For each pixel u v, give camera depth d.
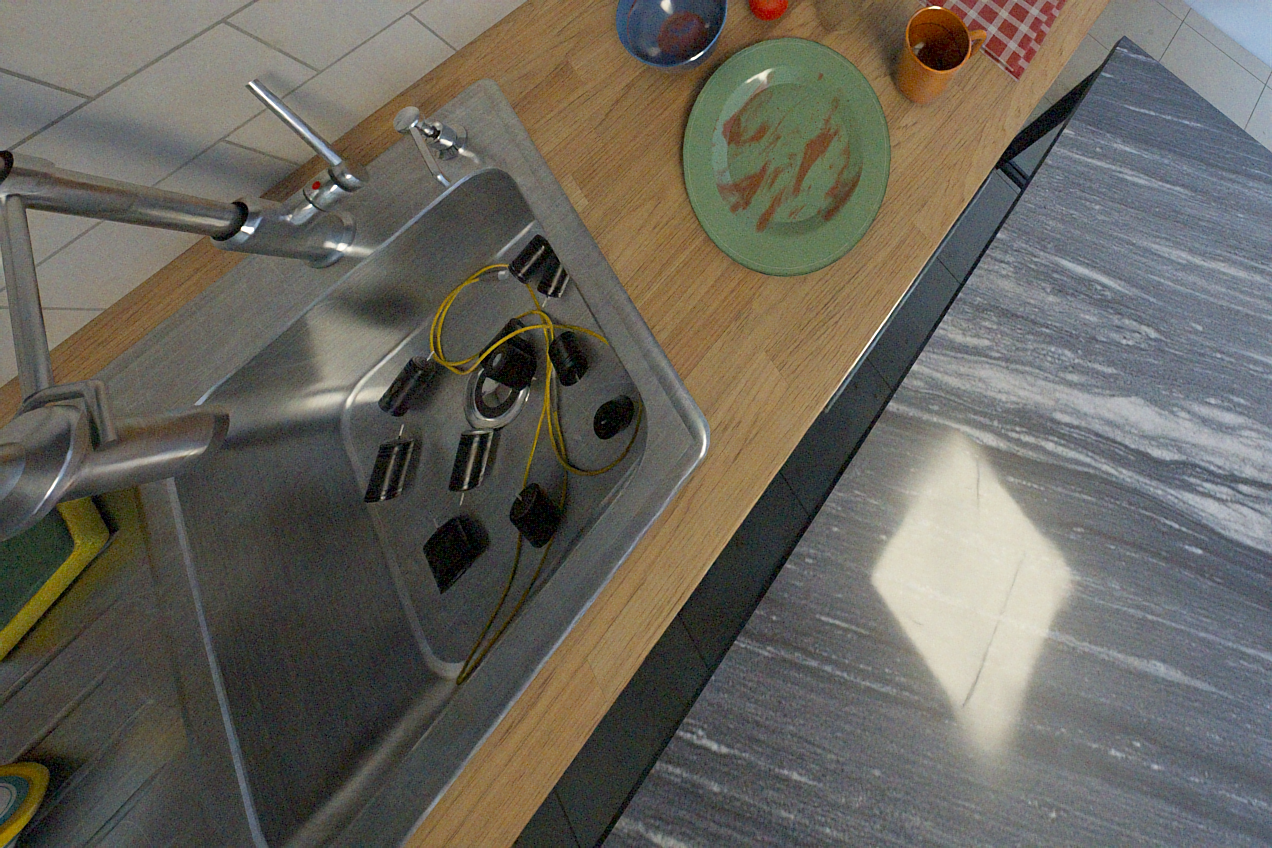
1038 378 0.598
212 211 0.402
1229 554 0.531
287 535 0.473
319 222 0.487
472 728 0.370
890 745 0.461
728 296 0.511
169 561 0.403
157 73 0.406
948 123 0.604
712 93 0.581
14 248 0.281
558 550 0.544
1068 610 0.507
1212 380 0.603
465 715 0.373
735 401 0.471
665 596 0.409
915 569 0.517
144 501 0.419
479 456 0.555
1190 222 0.687
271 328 0.480
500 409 0.598
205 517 0.431
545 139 0.576
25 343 0.261
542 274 0.666
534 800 0.358
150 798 0.352
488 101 0.591
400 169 0.552
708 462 0.450
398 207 0.534
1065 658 0.491
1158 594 0.515
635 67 0.621
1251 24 1.673
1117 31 1.747
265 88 0.442
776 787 0.447
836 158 0.567
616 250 0.526
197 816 0.349
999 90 0.626
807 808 0.442
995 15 0.669
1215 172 0.721
